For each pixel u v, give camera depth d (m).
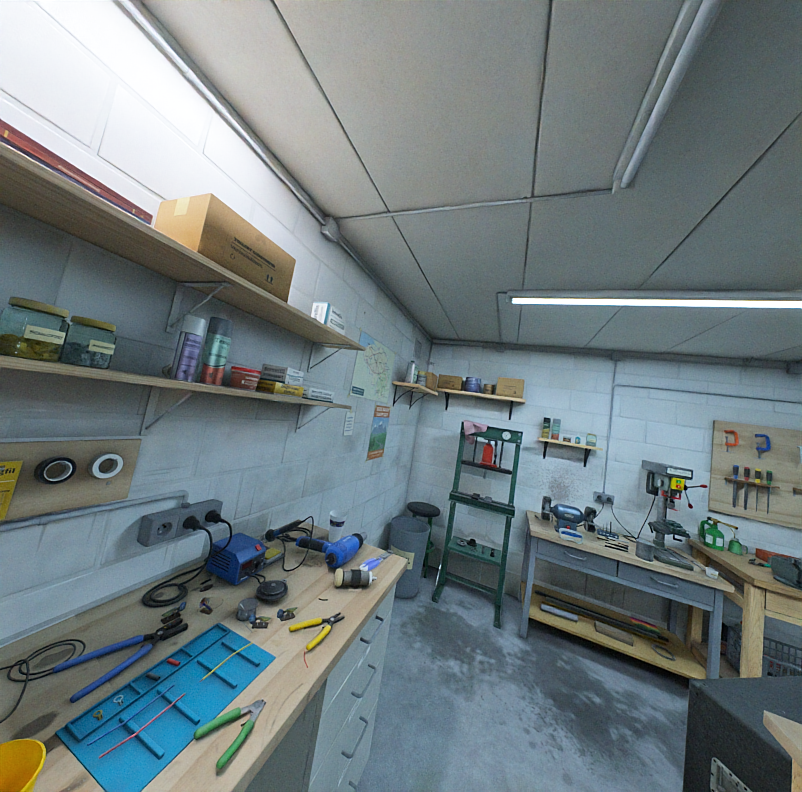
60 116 0.609
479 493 2.933
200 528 0.885
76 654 0.627
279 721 0.564
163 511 0.877
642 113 0.730
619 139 0.841
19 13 0.548
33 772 0.403
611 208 1.091
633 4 0.581
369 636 1.032
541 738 1.477
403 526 2.734
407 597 2.397
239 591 0.898
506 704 1.628
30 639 0.643
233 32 0.738
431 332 3.111
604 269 1.479
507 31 0.651
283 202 1.168
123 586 0.815
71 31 0.609
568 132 0.845
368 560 1.171
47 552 0.667
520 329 2.563
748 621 1.729
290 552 1.164
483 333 2.850
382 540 2.654
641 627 2.245
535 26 0.636
